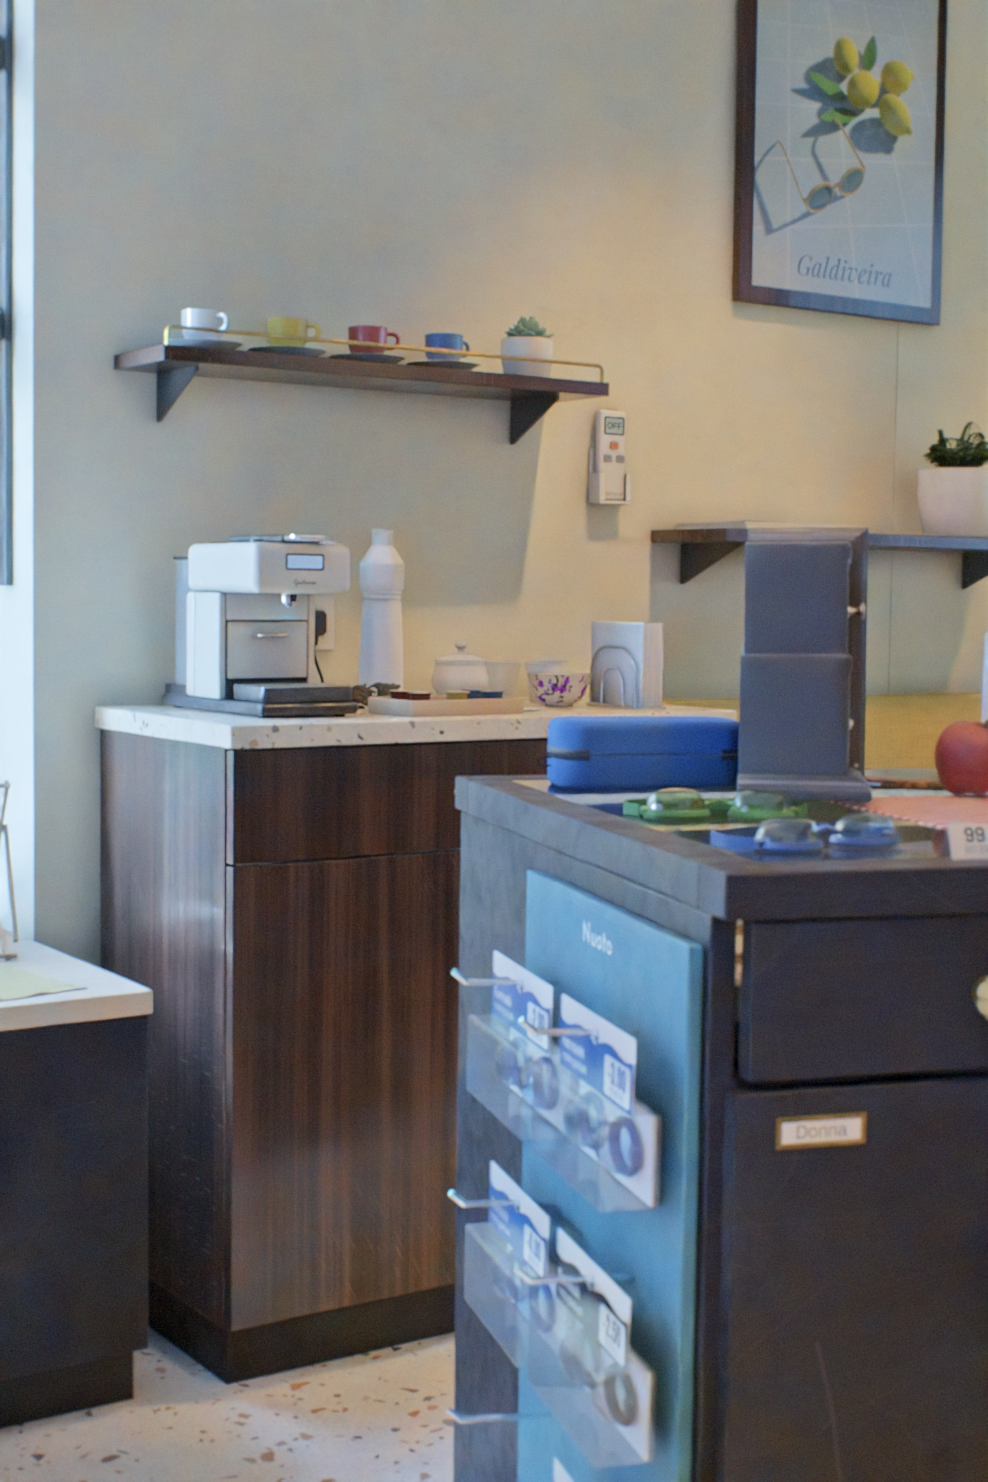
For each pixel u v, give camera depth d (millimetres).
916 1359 1295
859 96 3564
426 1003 2699
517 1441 1671
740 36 3413
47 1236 2437
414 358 3107
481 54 3138
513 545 3236
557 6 3212
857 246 3586
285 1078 2584
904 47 3618
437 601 3162
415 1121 2702
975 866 1277
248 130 2921
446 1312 2814
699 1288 1275
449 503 3162
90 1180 2464
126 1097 2484
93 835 2861
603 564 3342
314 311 3003
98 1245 2476
